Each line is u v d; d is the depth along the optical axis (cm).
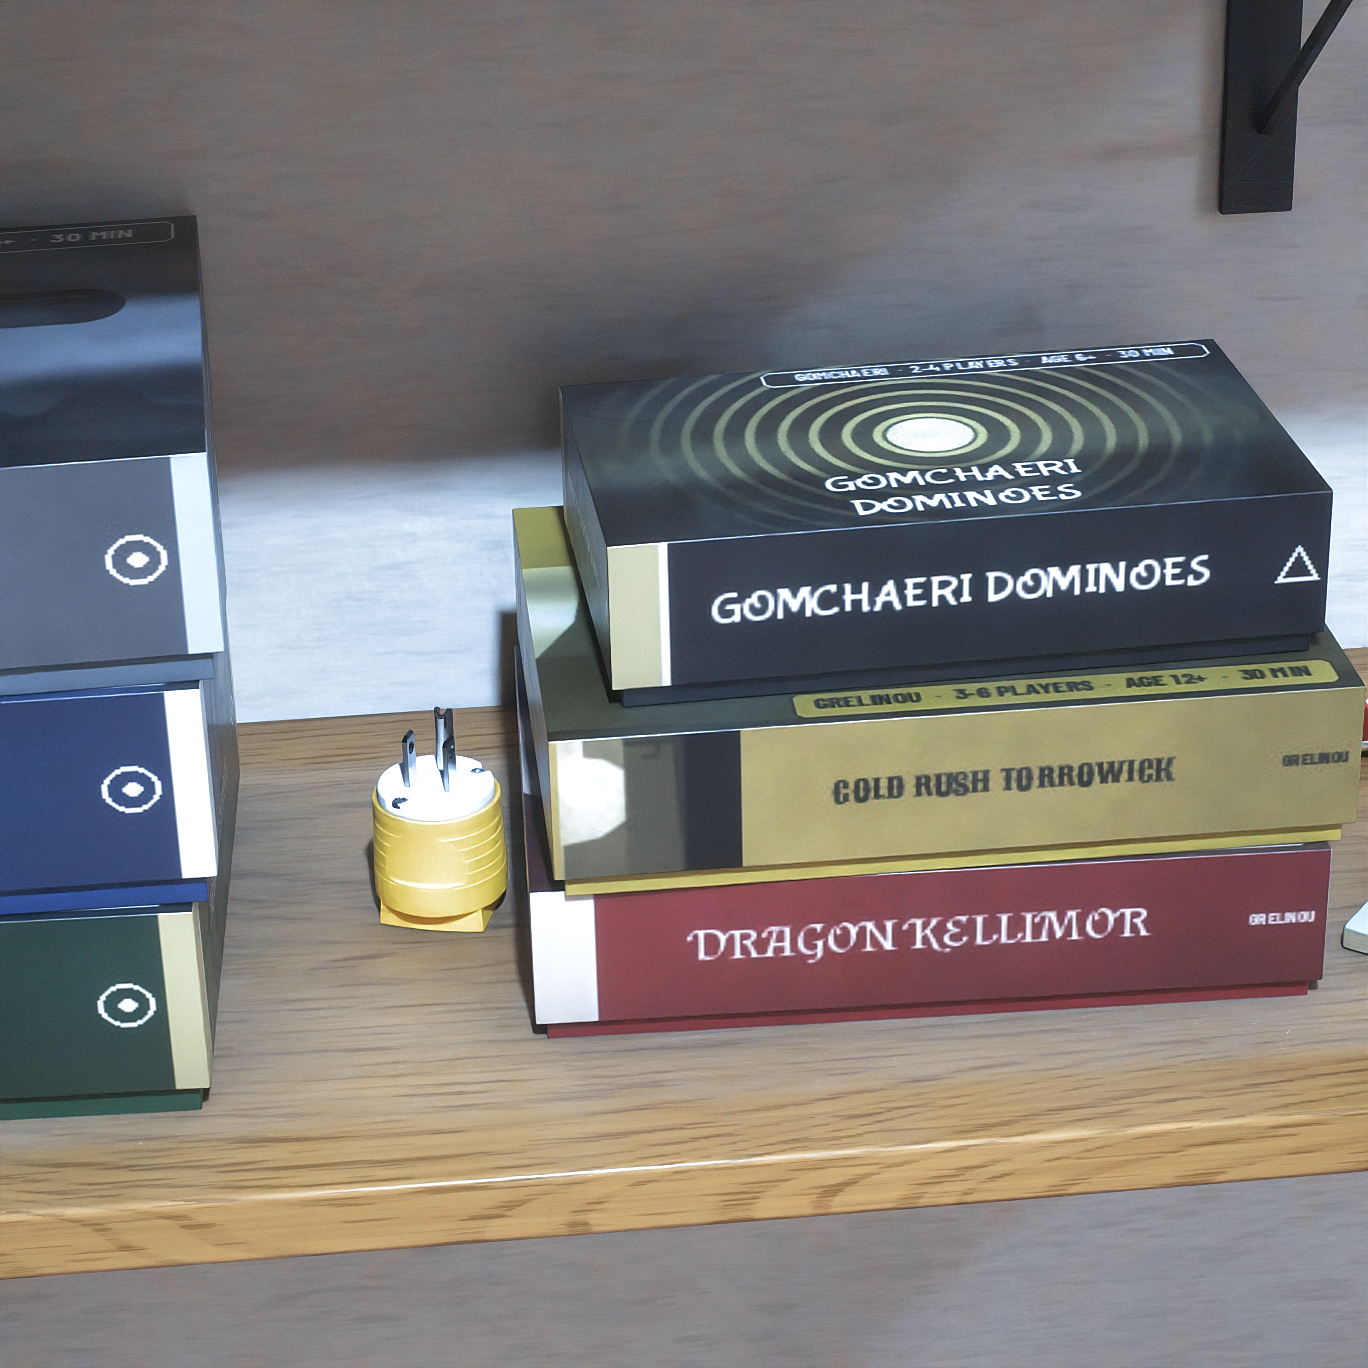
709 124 109.7
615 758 93.5
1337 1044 97.1
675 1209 93.2
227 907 105.5
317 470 113.5
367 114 108.4
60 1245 91.7
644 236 111.1
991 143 110.9
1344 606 119.6
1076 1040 97.6
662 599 93.1
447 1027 99.0
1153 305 114.0
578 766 93.5
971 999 98.3
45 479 86.7
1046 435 98.4
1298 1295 132.5
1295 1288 132.4
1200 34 110.0
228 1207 91.7
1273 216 113.0
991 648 95.1
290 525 114.3
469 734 115.6
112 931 92.4
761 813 94.7
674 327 112.6
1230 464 96.2
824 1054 97.3
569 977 97.1
